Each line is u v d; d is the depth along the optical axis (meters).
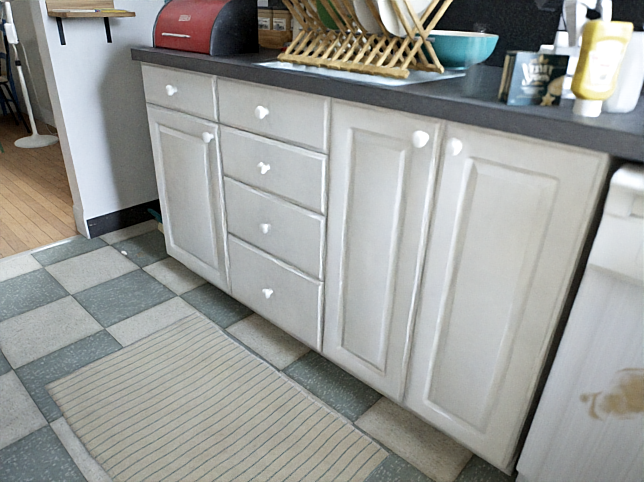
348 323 1.285
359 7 1.013
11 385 1.397
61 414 1.308
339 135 1.085
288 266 1.395
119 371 1.462
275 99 1.193
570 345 0.843
